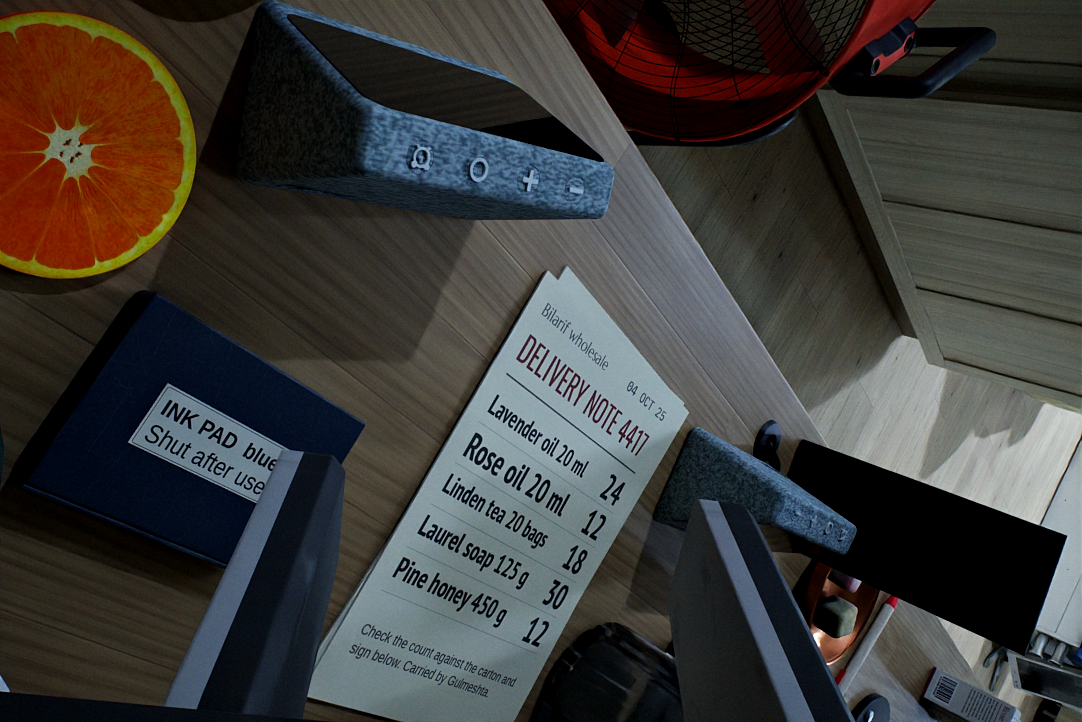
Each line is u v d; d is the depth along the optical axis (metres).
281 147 0.297
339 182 0.295
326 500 0.123
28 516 0.300
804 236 2.394
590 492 0.500
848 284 2.627
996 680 4.836
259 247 0.332
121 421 0.299
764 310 2.352
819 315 2.556
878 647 0.874
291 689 0.103
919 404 3.211
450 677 0.460
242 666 0.091
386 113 0.272
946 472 3.570
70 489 0.293
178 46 0.295
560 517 0.487
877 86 1.032
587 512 0.502
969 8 1.712
